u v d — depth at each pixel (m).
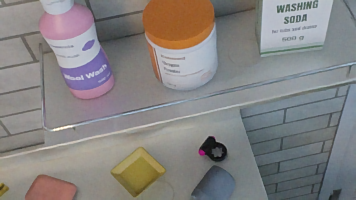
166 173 1.020
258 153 1.268
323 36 0.753
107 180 1.024
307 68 0.759
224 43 0.805
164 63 0.707
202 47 0.687
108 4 0.775
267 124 1.163
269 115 1.133
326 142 1.293
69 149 1.047
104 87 0.752
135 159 1.039
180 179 1.009
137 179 1.013
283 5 0.694
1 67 0.839
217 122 1.082
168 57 0.691
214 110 0.731
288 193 1.509
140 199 0.992
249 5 0.840
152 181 1.005
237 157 1.027
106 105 0.753
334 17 0.815
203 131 1.072
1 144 1.011
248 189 0.983
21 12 0.755
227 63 0.780
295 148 1.286
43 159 1.057
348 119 1.212
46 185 1.001
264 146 1.245
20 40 0.799
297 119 1.172
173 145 1.058
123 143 1.073
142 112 0.739
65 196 0.982
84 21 0.648
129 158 1.031
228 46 0.800
